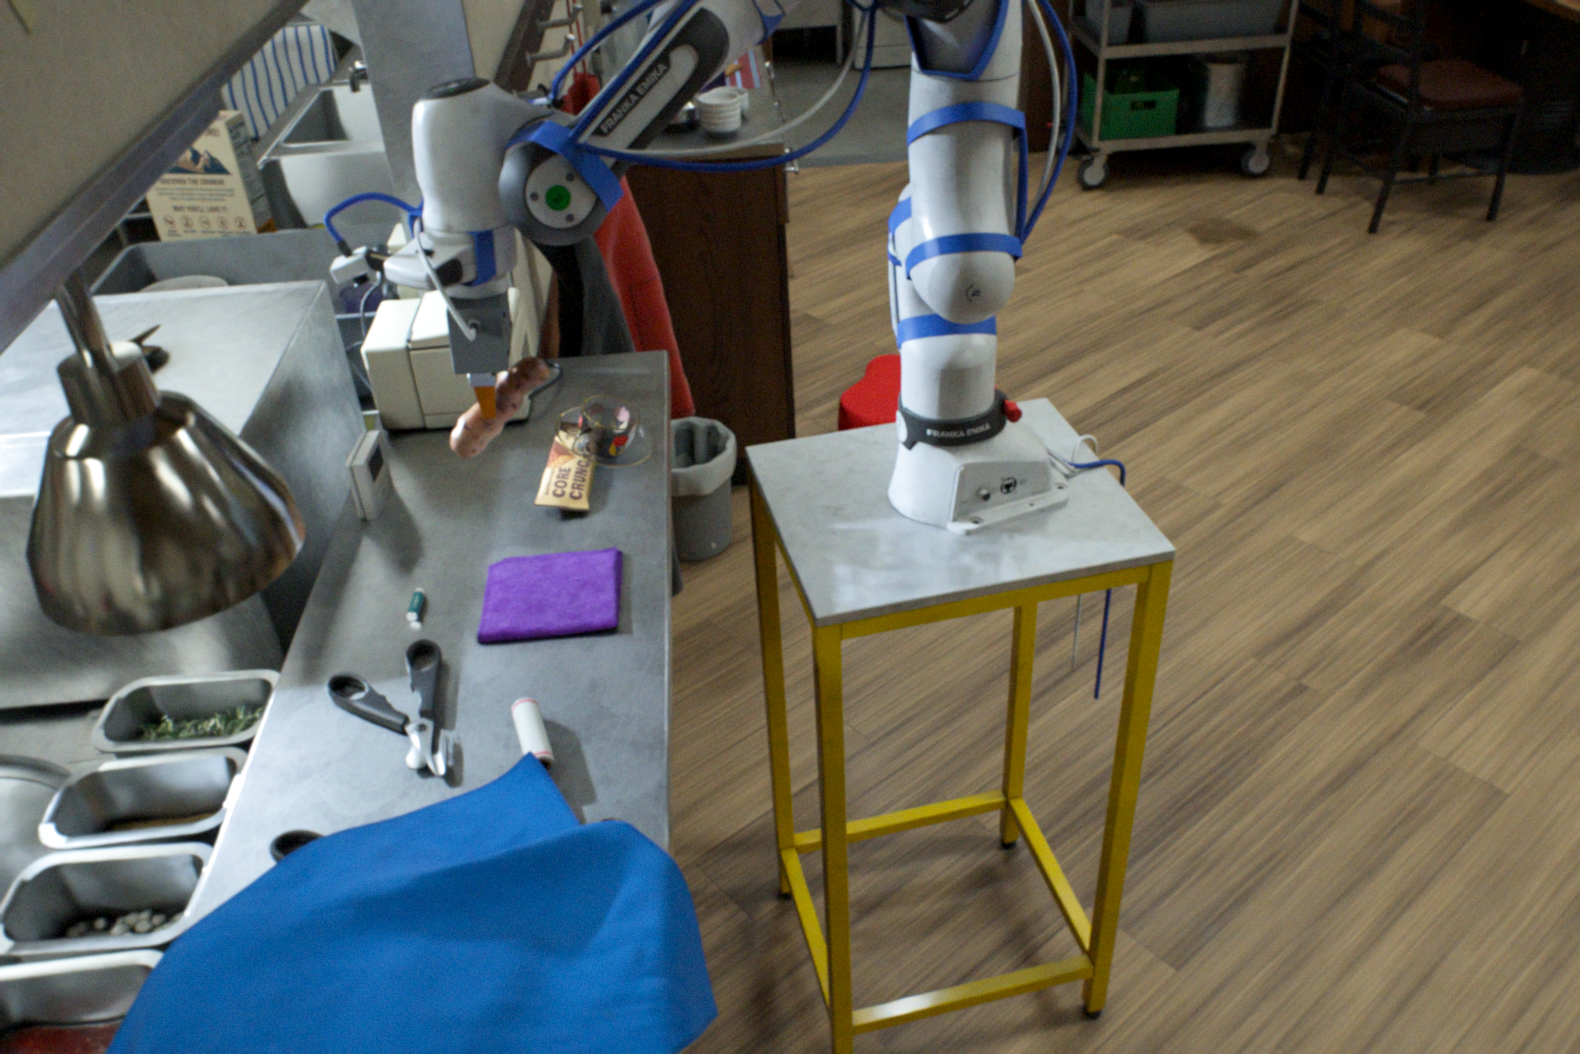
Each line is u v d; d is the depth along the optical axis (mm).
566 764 1126
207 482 733
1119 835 1771
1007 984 1917
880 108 5925
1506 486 3166
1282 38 4651
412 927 975
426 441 1603
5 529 1301
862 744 2532
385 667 1246
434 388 1592
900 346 1511
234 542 739
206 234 2381
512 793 1096
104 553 711
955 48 1259
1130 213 4736
